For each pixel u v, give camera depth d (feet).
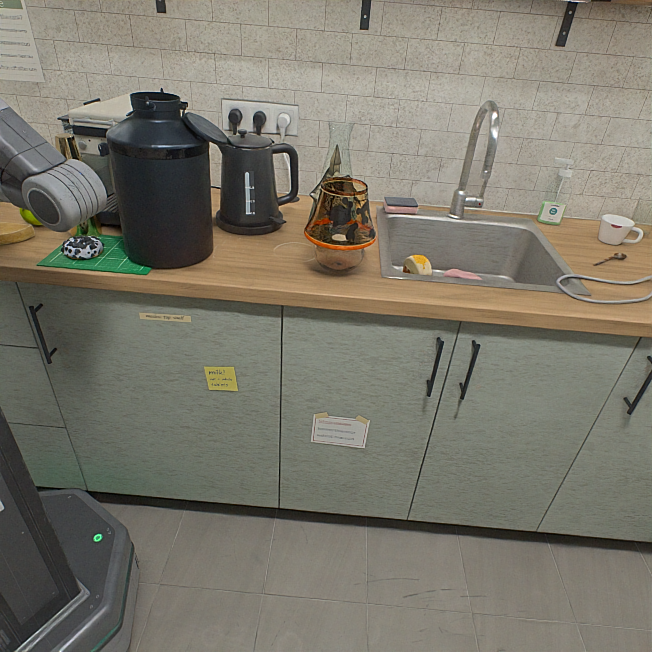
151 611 4.288
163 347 3.762
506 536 5.148
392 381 3.827
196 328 3.640
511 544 5.074
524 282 4.567
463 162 4.722
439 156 4.703
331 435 4.208
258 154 3.787
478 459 4.282
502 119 4.483
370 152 4.718
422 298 3.379
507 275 4.857
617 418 3.914
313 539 4.968
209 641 4.123
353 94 4.434
